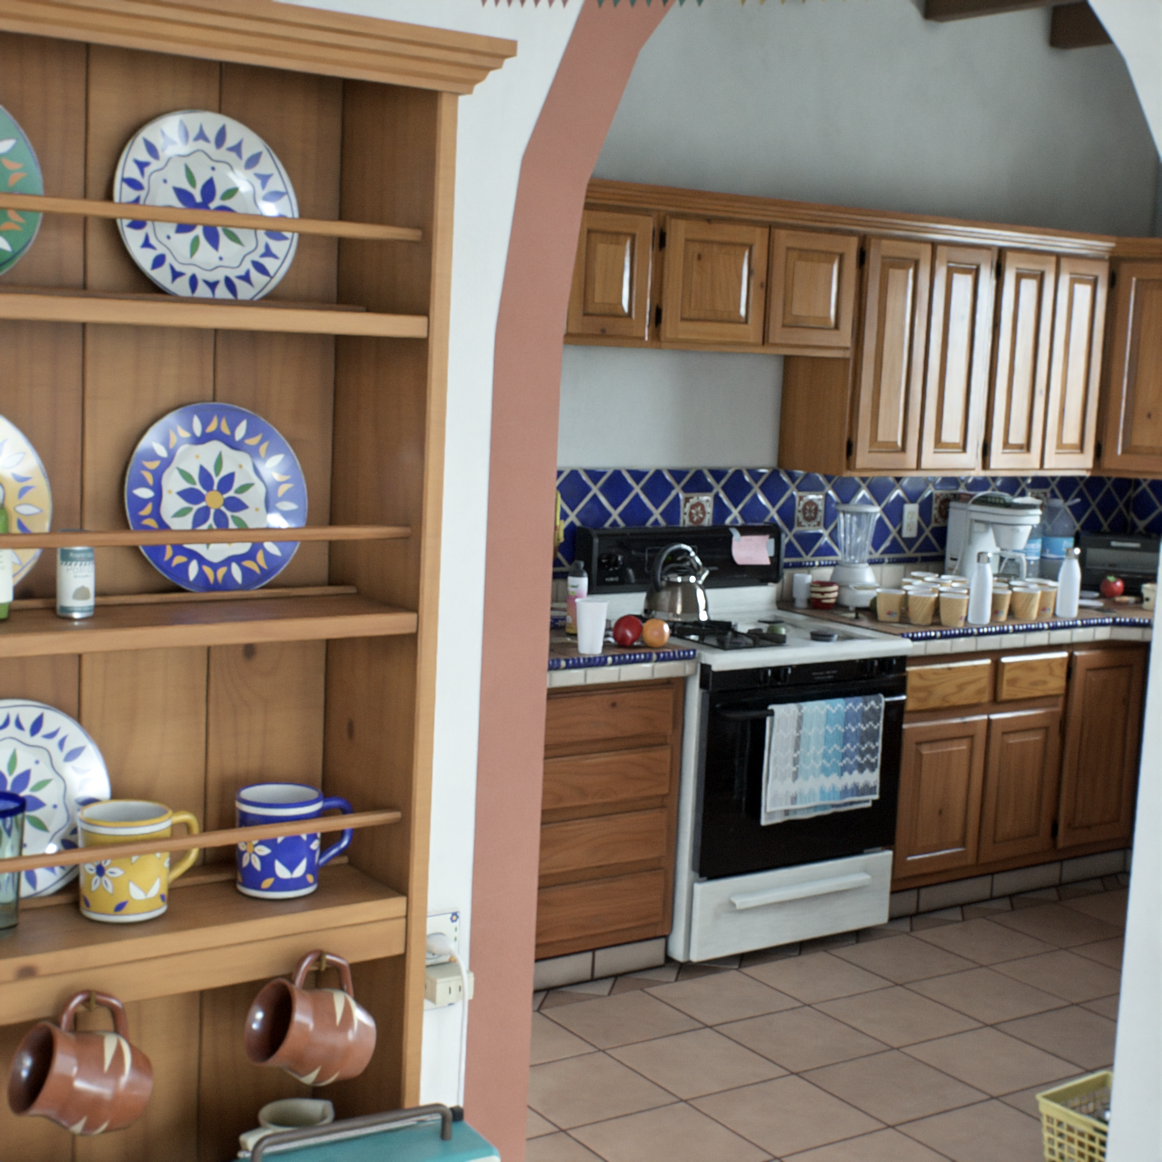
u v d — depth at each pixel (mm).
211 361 1766
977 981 5130
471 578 1997
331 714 1880
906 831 5587
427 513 1712
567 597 5103
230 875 1783
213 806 1830
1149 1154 2995
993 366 5977
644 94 5415
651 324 5154
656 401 5593
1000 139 6313
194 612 1661
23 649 1508
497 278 1966
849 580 5934
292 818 1717
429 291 1688
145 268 1672
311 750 1887
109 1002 1558
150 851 1620
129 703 1764
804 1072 4424
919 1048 4614
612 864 4937
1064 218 6557
